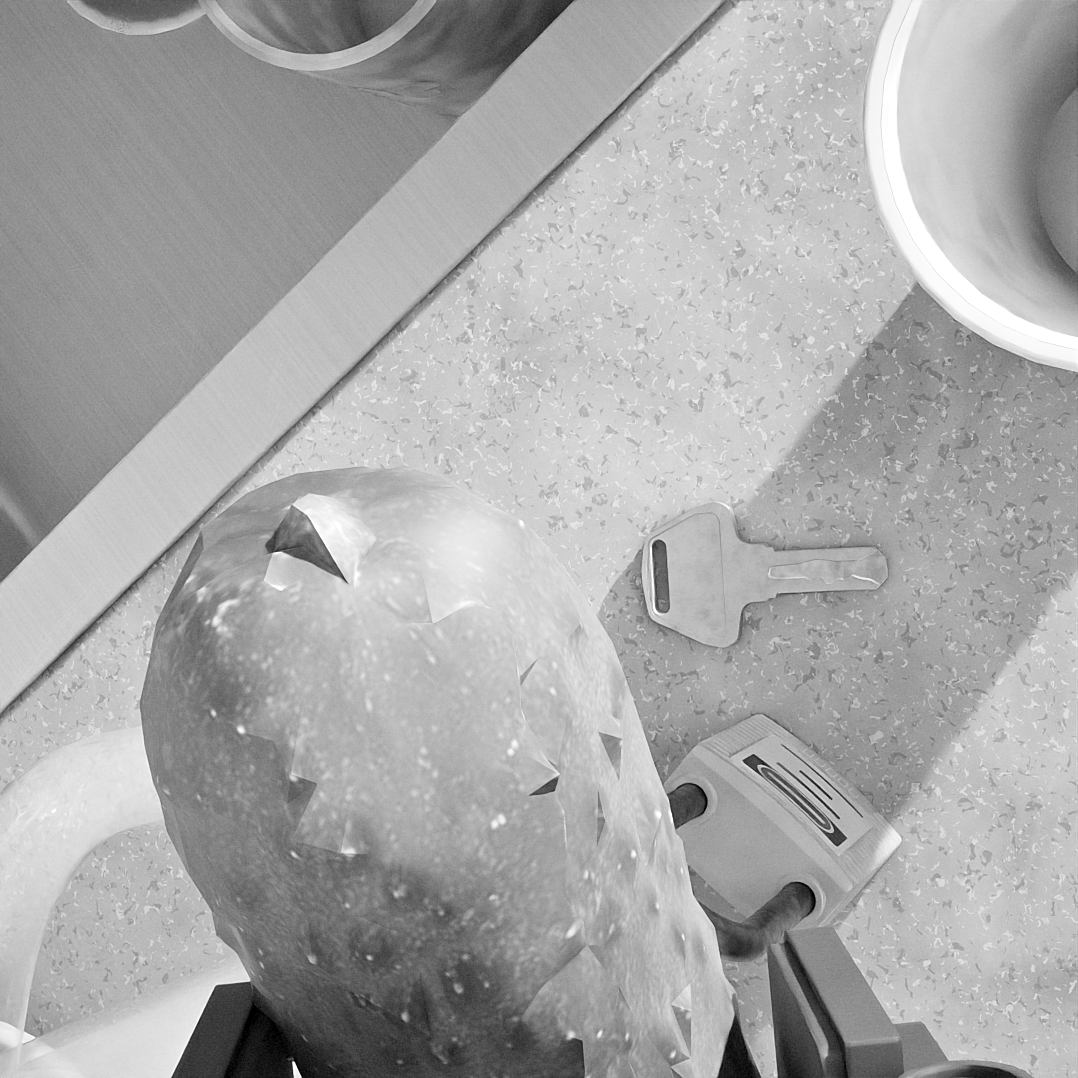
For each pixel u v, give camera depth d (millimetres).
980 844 368
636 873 189
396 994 177
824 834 342
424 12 480
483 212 397
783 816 339
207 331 616
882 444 372
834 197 373
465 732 172
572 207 393
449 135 400
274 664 171
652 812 195
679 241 385
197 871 186
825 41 373
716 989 206
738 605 381
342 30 570
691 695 387
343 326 410
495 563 180
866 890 376
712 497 384
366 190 594
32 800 446
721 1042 205
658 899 195
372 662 171
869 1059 175
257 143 607
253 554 178
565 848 178
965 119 314
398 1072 183
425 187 402
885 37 283
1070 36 329
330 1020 185
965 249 299
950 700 369
